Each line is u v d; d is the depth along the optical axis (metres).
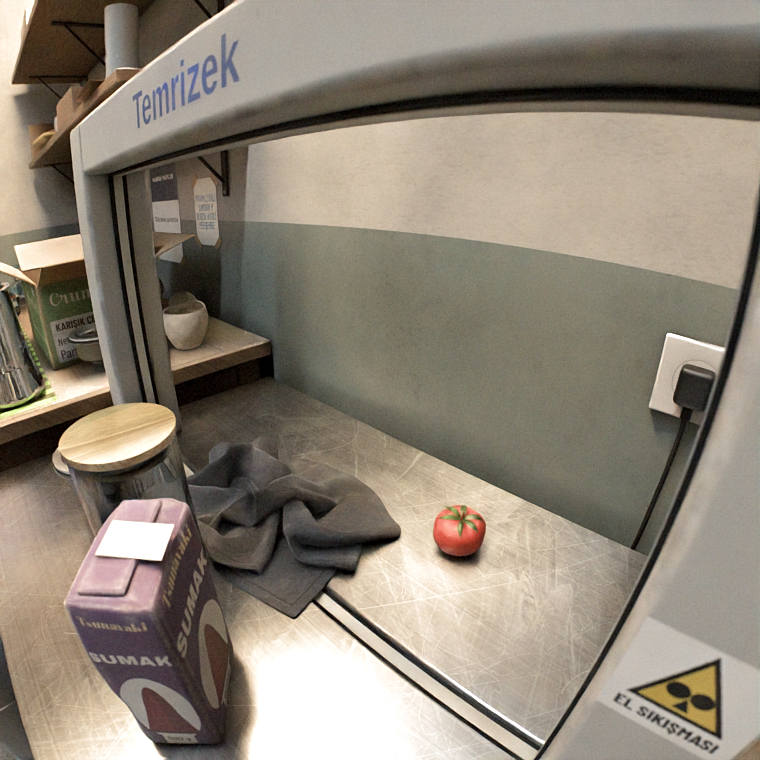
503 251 0.514
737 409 0.100
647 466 0.459
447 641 0.365
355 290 0.713
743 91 0.095
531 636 0.364
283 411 0.765
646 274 0.405
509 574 0.436
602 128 0.386
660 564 0.131
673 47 0.084
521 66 0.117
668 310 0.399
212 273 1.044
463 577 0.436
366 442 0.678
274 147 0.748
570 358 0.494
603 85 0.123
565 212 0.445
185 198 1.047
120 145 0.349
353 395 0.795
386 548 0.476
